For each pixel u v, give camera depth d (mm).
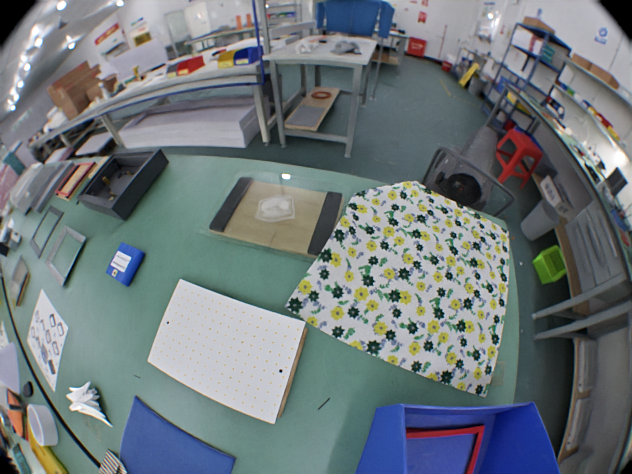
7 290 227
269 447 187
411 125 1883
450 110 2211
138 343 238
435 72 3307
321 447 188
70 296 260
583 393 468
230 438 189
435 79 2968
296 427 201
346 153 1542
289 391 223
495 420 177
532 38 794
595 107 529
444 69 3485
